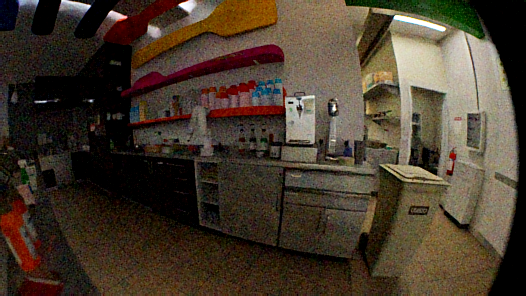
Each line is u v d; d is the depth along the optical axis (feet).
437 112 7.412
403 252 2.367
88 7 4.135
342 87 4.314
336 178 3.538
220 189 5.360
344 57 3.992
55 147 11.761
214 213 6.085
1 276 0.392
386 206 3.014
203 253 5.176
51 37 4.815
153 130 9.197
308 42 4.471
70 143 12.289
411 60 4.490
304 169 3.914
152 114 8.139
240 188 4.982
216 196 6.055
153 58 7.977
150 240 5.796
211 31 5.865
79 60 8.736
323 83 4.618
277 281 3.770
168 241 5.799
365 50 6.751
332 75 4.387
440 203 4.386
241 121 6.449
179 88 7.665
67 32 5.152
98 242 5.272
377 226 3.373
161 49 7.415
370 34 4.972
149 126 9.327
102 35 6.812
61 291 0.614
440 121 7.119
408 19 2.866
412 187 2.143
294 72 5.024
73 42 6.297
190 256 5.024
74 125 12.891
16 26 2.404
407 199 2.273
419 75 4.441
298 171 3.929
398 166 3.074
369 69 9.563
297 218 4.241
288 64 5.052
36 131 9.829
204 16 6.129
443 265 1.592
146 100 9.087
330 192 3.587
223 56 6.041
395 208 2.531
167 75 7.718
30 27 3.140
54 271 0.757
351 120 4.402
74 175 12.415
